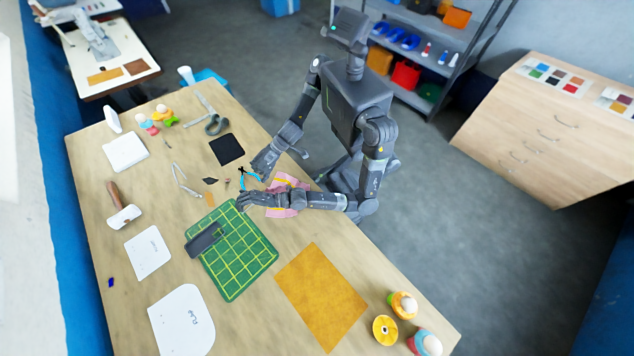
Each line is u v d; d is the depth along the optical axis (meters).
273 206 0.798
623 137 1.262
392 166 1.306
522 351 1.295
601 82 1.496
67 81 1.888
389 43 2.220
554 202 1.729
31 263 0.680
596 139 1.353
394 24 2.456
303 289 0.769
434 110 2.211
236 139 1.167
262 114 2.461
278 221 0.911
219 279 0.788
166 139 1.172
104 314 0.796
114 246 0.858
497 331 1.349
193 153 1.117
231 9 4.071
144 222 0.912
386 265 0.813
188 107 1.316
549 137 1.529
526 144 1.661
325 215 0.925
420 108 2.329
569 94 1.421
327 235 0.877
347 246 0.853
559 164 1.569
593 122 1.323
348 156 1.513
